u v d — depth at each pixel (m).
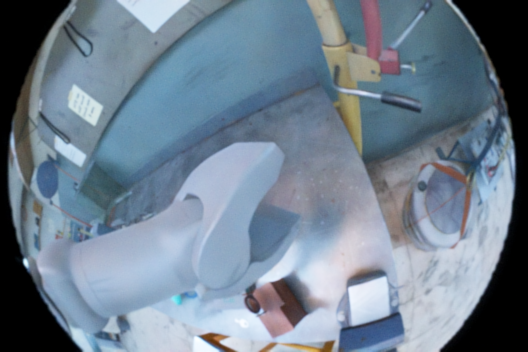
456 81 0.394
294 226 0.164
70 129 0.469
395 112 0.664
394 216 0.885
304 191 0.386
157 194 0.710
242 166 0.120
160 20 0.287
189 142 0.699
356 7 0.293
